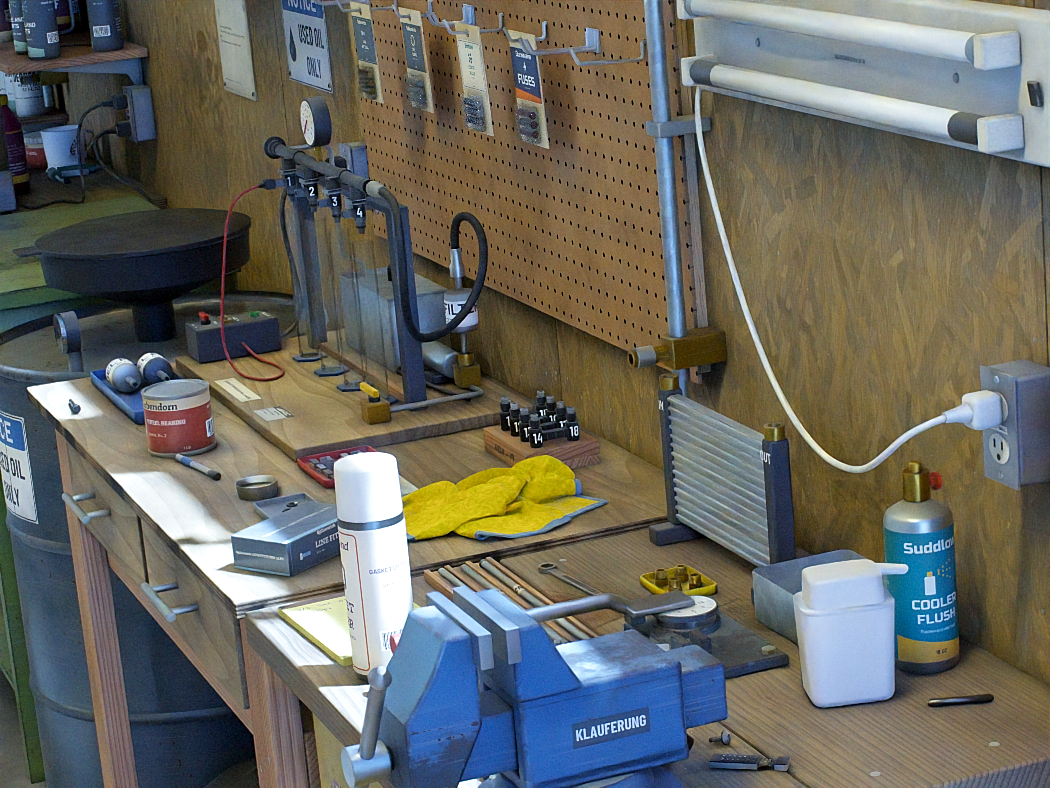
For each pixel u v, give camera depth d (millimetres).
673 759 2217
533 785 2172
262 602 2902
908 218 2554
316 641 2733
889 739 2356
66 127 6061
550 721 2166
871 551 2753
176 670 4239
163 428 3499
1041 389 2340
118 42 5477
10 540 4710
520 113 3318
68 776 4383
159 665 4237
